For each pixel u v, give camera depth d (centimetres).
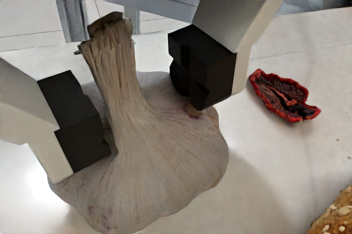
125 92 7.1
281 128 14.4
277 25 19.0
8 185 11.5
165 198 8.7
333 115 15.2
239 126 14.2
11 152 12.3
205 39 7.9
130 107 7.5
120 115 7.4
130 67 6.7
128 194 8.0
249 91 15.5
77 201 8.7
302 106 14.6
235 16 7.3
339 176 13.2
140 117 7.7
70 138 6.2
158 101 8.7
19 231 10.6
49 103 6.4
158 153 8.2
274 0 6.8
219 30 7.6
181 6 49.8
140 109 7.6
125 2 52.1
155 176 8.2
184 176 8.6
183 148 8.6
